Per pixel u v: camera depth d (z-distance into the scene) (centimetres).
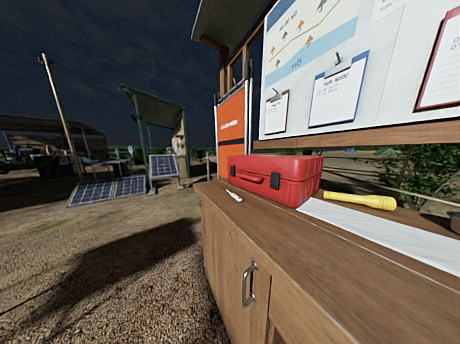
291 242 23.0
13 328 58.3
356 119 43.7
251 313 32.3
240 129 94.1
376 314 12.8
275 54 68.2
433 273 17.1
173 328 57.9
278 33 65.3
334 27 45.9
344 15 43.3
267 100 75.1
